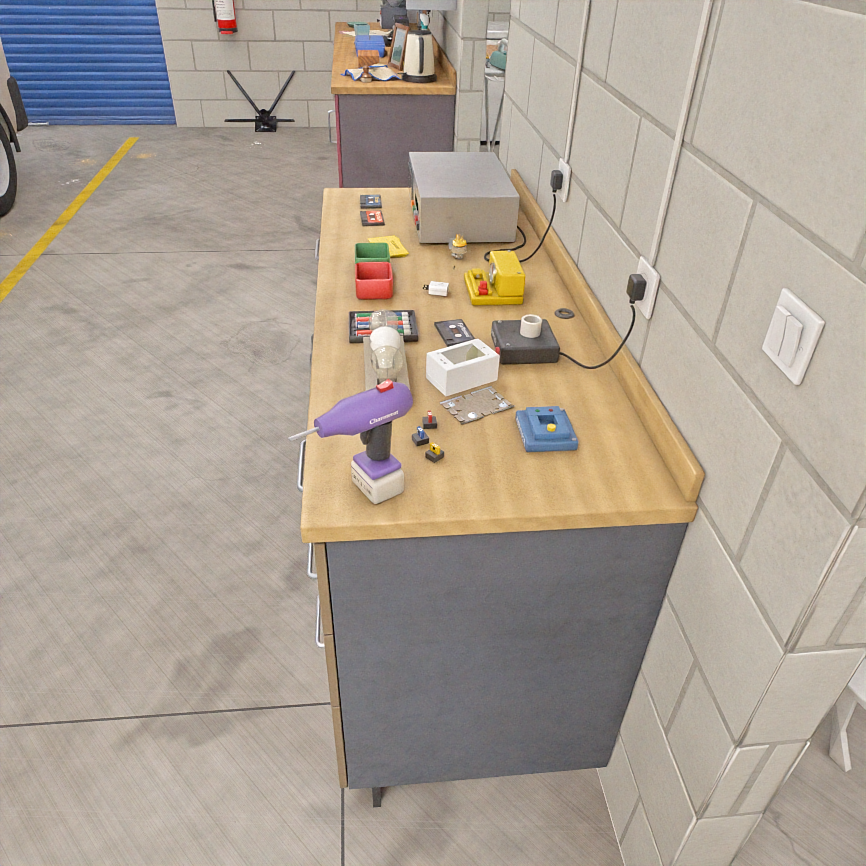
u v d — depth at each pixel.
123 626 1.983
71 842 1.529
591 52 1.531
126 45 5.835
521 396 1.343
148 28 5.783
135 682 1.844
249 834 1.553
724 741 1.065
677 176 1.146
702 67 1.049
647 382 1.282
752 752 1.045
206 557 2.197
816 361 0.813
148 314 3.435
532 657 1.321
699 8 1.050
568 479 1.154
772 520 0.917
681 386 1.164
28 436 2.654
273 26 5.754
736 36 0.952
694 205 1.092
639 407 1.291
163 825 1.563
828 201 0.781
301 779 1.654
